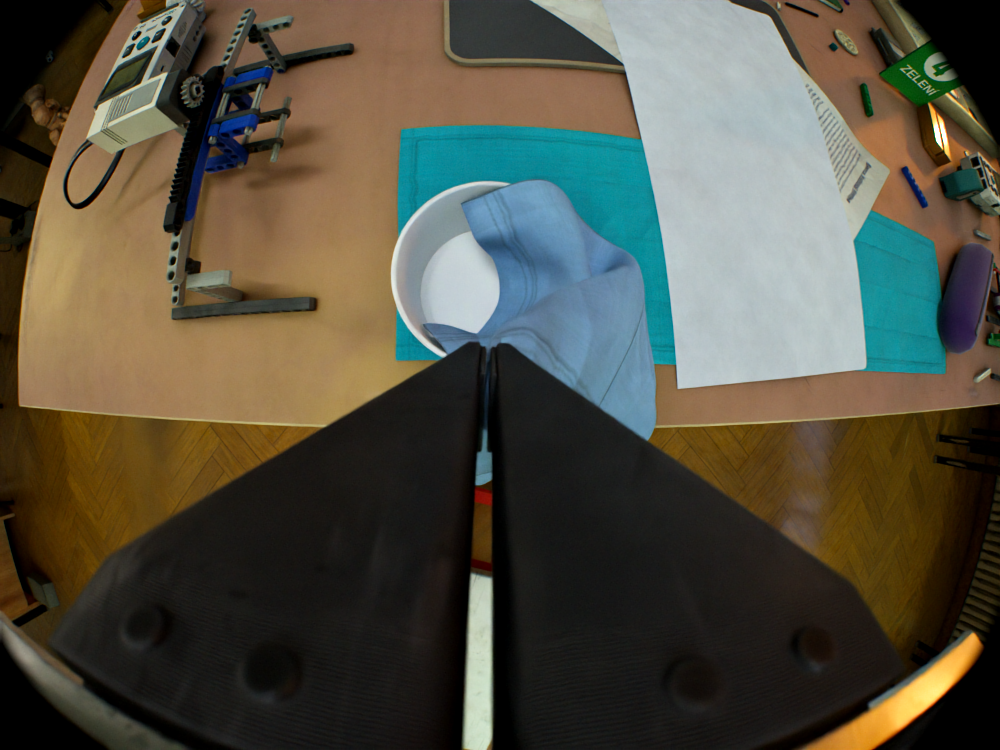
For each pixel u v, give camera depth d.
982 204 0.240
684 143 0.236
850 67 0.246
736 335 0.240
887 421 1.023
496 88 0.231
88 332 0.220
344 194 0.229
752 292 0.239
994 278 0.266
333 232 0.229
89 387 0.221
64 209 0.214
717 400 0.242
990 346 0.265
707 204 0.237
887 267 0.248
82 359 0.220
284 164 0.226
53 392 0.218
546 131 0.233
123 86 0.160
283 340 0.229
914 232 0.251
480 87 0.231
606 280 0.168
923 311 0.252
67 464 0.894
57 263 0.215
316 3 0.222
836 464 1.011
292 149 0.226
